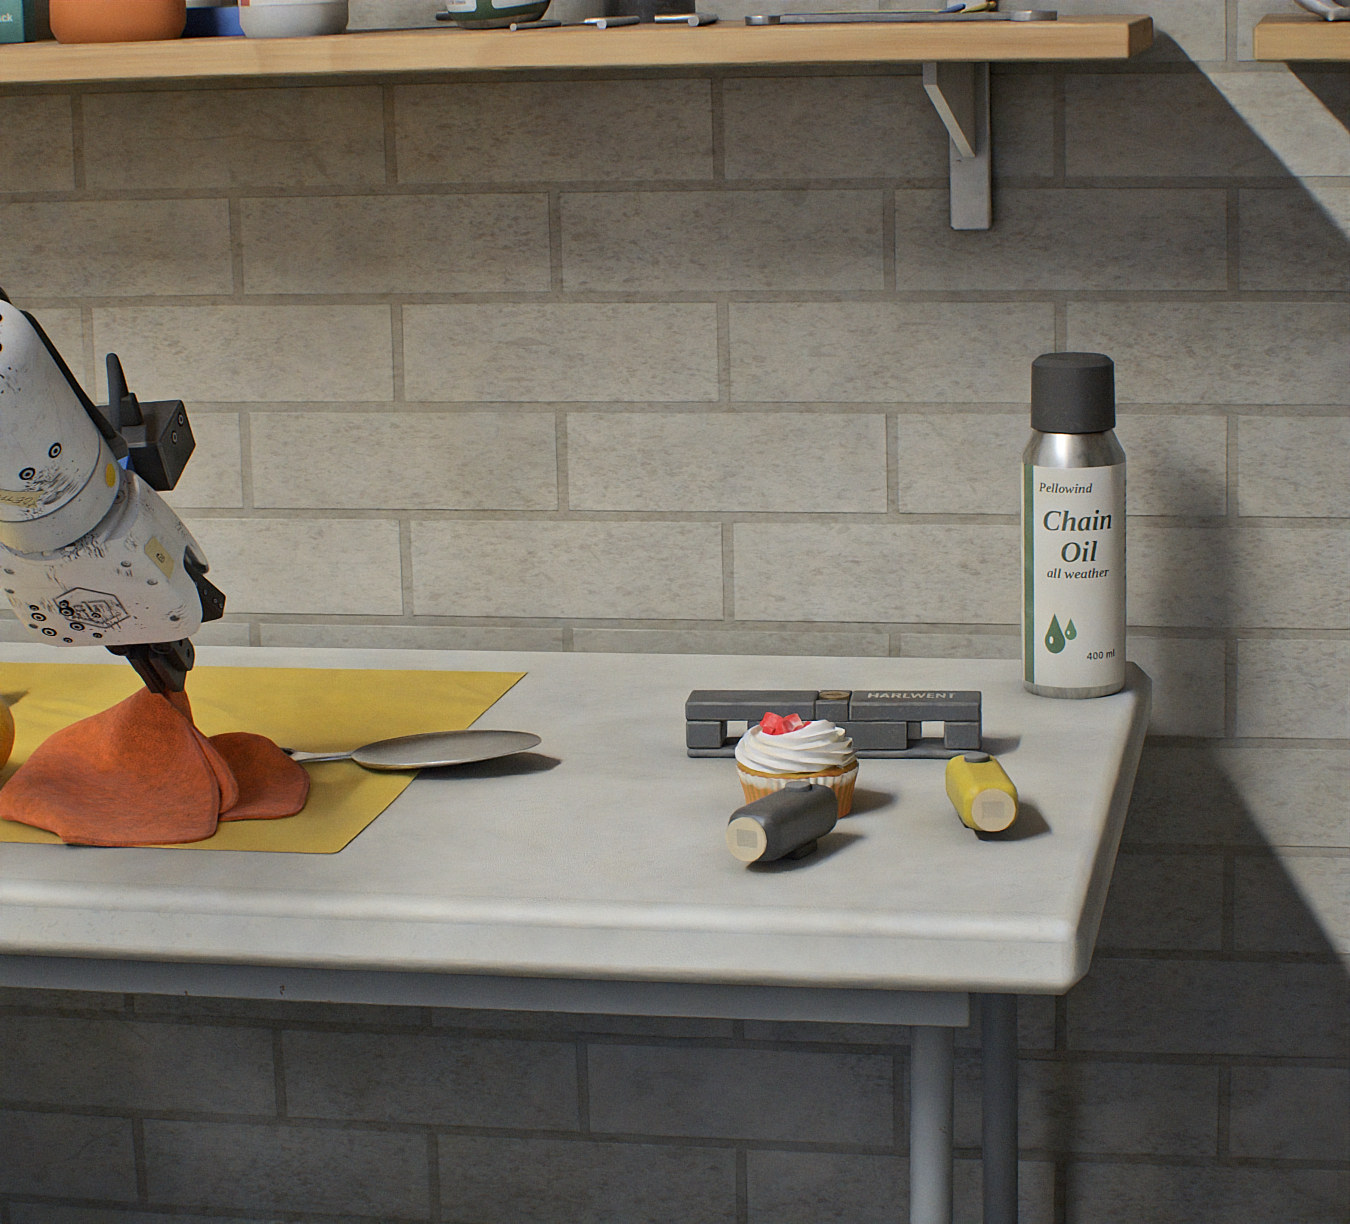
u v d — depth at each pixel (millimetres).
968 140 2091
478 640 2278
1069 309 2155
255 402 2275
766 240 2184
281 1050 2369
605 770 1894
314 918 1655
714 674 2139
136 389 2291
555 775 1886
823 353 2192
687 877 1671
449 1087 2349
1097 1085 2256
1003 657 2209
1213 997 2228
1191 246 2131
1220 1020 2230
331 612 2295
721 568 2235
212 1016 2375
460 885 1666
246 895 1669
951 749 1899
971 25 1874
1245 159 2113
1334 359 2127
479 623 2276
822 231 2176
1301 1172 2240
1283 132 2105
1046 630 2038
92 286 2282
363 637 2294
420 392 2251
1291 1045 2224
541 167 2204
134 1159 2410
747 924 1615
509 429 2244
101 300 2283
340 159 2229
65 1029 2400
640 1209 2340
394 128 2218
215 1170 2399
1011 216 2150
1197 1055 2238
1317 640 2166
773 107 2166
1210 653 2182
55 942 1686
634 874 1678
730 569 2234
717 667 2159
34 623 1771
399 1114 2361
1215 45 2102
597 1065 2324
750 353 2202
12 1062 2414
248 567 2300
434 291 2235
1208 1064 2238
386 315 2245
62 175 2270
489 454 2250
